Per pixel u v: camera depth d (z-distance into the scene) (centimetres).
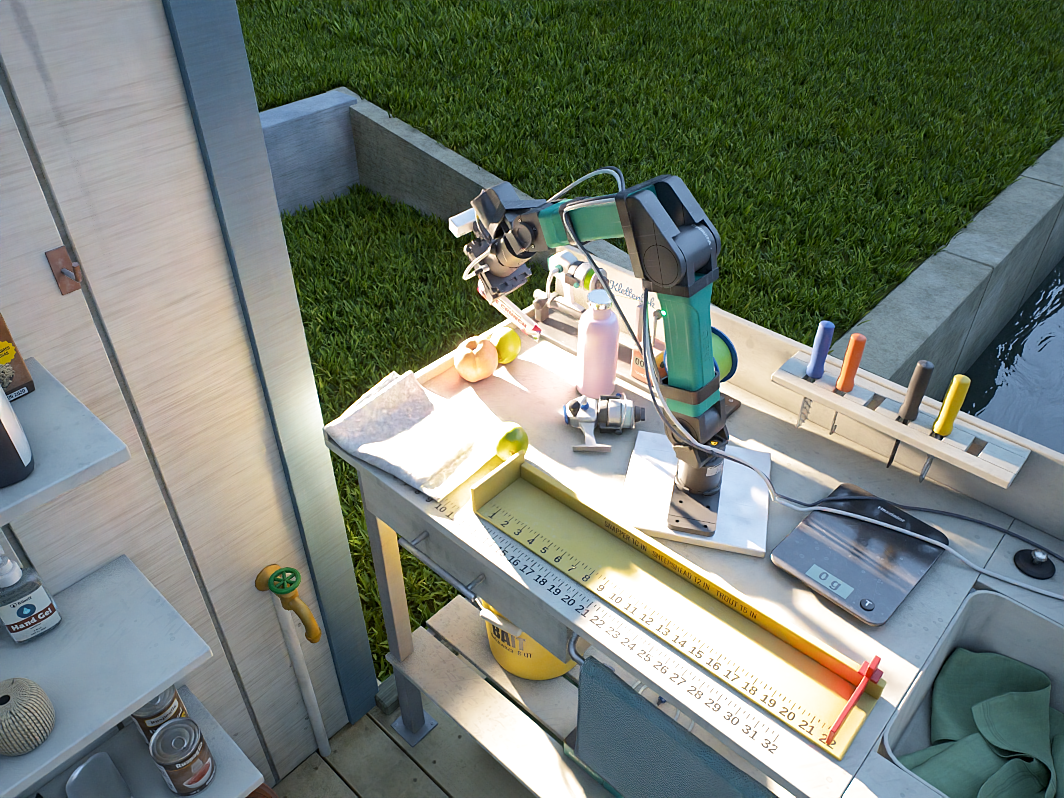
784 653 104.1
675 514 120.2
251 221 116.1
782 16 597.9
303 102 427.4
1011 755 105.8
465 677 170.2
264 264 120.7
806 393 127.1
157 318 113.4
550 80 477.1
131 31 95.6
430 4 563.8
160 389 118.5
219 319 120.9
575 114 459.1
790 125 480.1
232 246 115.5
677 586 112.4
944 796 90.5
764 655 103.9
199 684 150.7
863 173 444.0
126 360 112.7
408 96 433.6
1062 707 112.4
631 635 106.8
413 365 315.1
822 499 123.4
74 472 86.3
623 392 146.7
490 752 158.0
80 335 106.4
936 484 128.4
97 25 92.7
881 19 627.2
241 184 112.5
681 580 113.2
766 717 97.8
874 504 122.6
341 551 162.4
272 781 181.1
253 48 492.7
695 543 118.5
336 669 179.7
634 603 110.2
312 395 138.9
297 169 424.5
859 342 120.6
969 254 399.2
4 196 93.0
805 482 128.8
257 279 120.9
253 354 128.2
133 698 106.5
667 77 496.2
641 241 105.3
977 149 487.6
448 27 527.3
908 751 111.2
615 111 463.0
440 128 422.4
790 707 98.3
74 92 93.8
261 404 133.6
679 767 104.6
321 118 422.3
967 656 115.7
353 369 324.3
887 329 348.4
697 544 118.5
